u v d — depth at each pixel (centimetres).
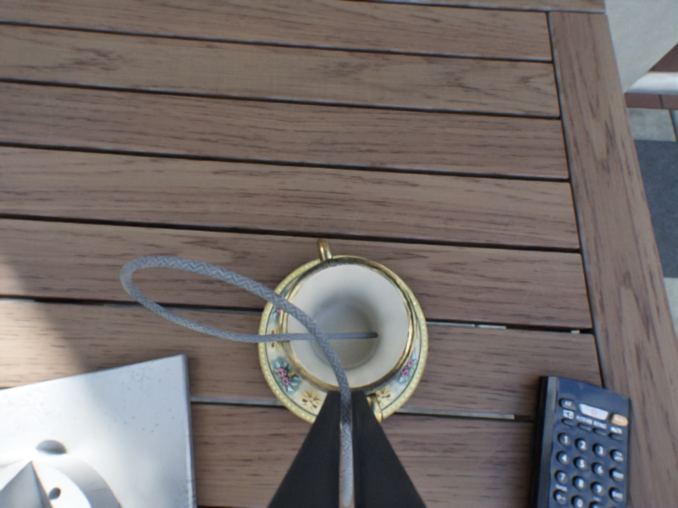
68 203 28.8
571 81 33.8
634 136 120.5
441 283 27.7
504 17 36.1
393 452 9.8
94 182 29.4
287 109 32.1
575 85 33.7
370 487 8.4
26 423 23.3
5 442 22.9
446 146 31.4
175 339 25.9
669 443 24.8
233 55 33.7
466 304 27.3
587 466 22.4
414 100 32.8
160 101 32.0
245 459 23.8
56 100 31.7
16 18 34.2
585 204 30.1
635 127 121.6
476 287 27.7
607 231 29.4
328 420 11.6
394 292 19.2
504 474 24.0
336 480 8.8
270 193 29.6
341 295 22.6
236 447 24.0
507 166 31.0
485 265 28.3
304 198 29.6
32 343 25.6
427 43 34.8
